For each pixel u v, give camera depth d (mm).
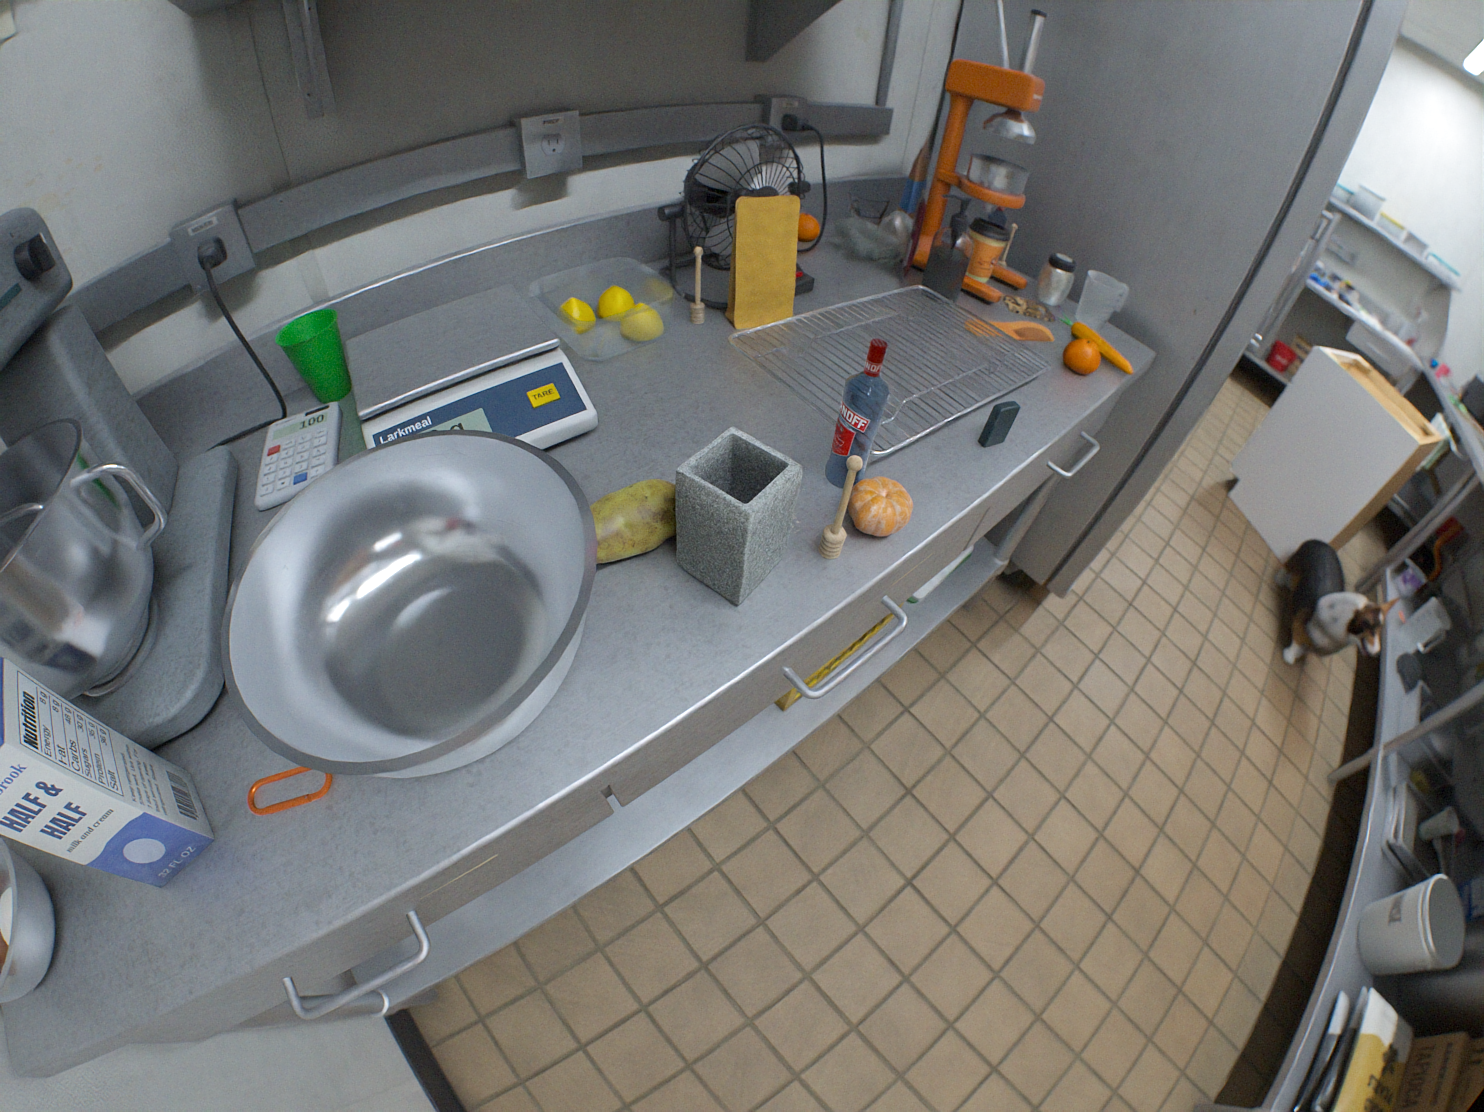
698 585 451
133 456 353
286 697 300
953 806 1162
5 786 123
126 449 342
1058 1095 706
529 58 537
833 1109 733
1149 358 822
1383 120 1397
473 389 511
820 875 1059
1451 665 1119
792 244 672
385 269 616
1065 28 685
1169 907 958
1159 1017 783
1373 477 1282
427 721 355
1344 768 1065
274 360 564
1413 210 1513
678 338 699
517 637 407
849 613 471
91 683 244
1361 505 1347
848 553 482
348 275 586
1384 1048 358
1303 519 1625
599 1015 842
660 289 795
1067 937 943
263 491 469
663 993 885
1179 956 872
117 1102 160
